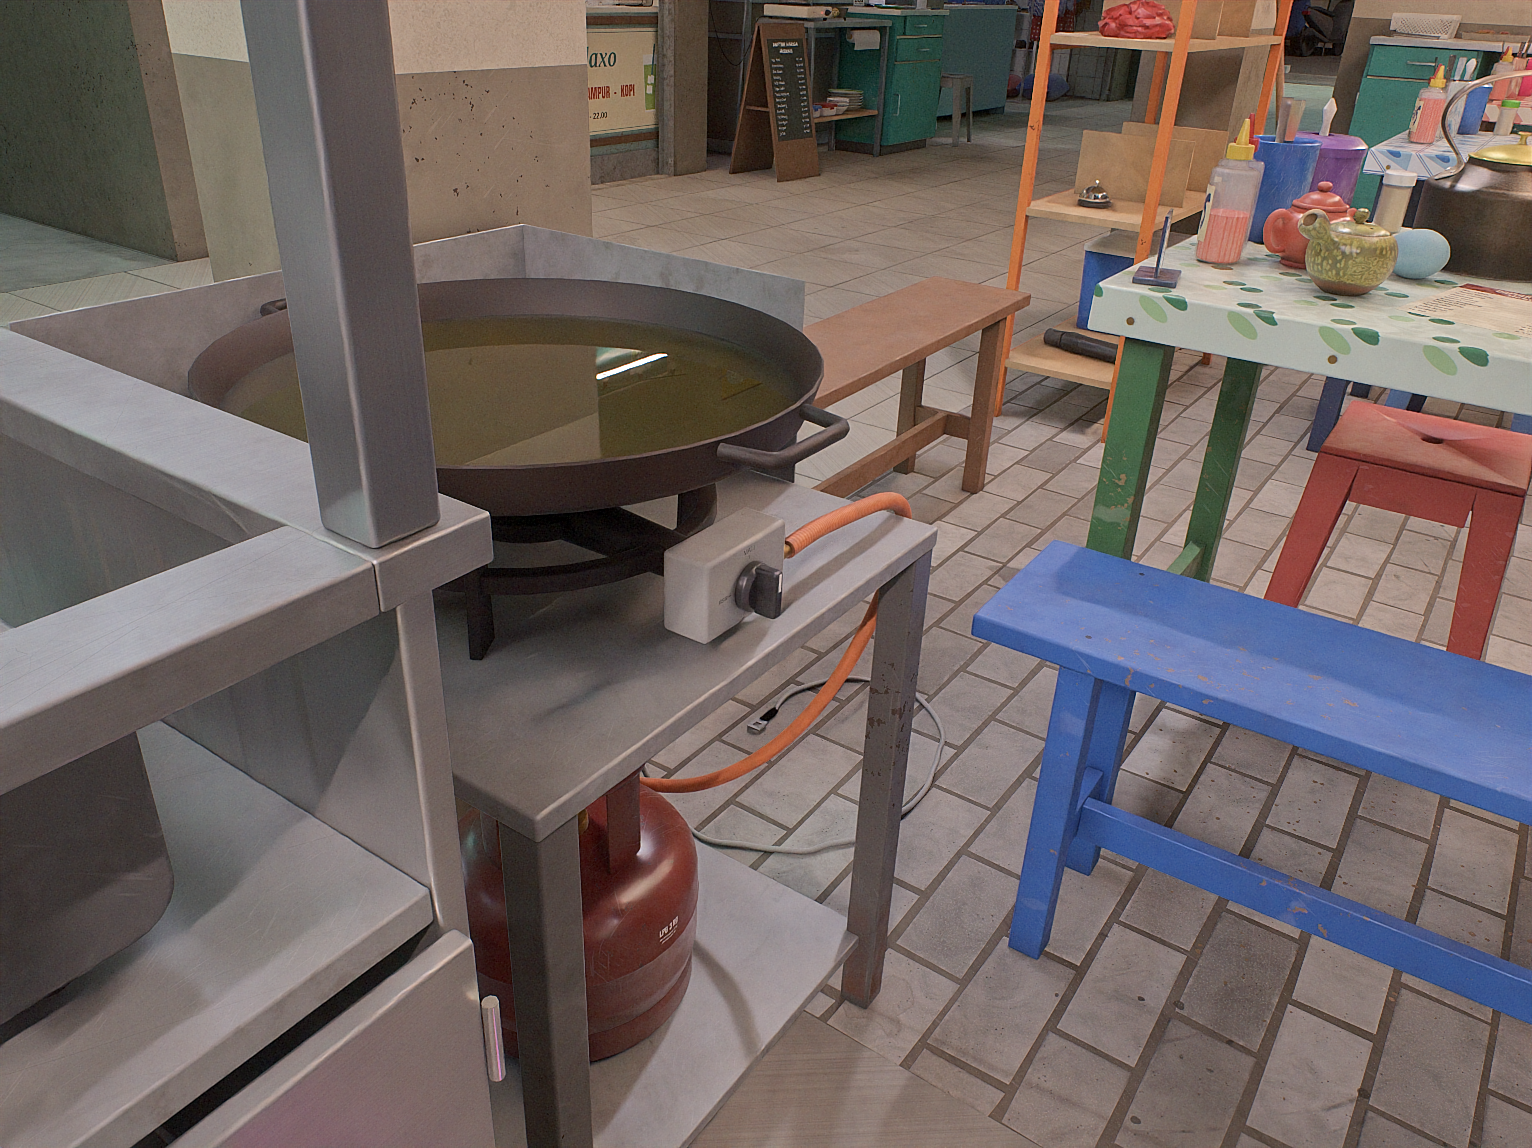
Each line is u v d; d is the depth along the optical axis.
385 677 0.471
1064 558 1.375
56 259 4.259
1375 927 1.237
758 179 6.494
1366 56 5.831
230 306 0.977
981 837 1.591
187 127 1.217
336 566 0.399
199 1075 0.435
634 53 6.094
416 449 0.410
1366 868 1.565
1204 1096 1.233
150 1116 0.422
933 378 3.399
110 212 4.439
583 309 1.098
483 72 1.149
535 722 0.765
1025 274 4.646
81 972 0.435
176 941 0.481
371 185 0.363
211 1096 0.816
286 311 0.964
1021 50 12.089
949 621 2.123
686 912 1.121
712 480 0.766
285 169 0.359
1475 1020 1.339
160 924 0.489
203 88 1.177
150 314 0.923
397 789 0.499
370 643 0.468
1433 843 1.619
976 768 1.730
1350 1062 1.281
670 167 6.450
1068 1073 1.252
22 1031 0.439
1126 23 2.637
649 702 0.791
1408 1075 1.268
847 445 2.889
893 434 2.970
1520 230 1.403
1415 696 1.133
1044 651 1.213
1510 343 1.175
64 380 0.557
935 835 1.593
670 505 1.081
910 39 7.284
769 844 1.563
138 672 0.341
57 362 0.580
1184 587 1.320
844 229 5.320
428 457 0.416
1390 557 2.439
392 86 0.359
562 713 0.776
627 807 1.061
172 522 0.528
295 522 0.428
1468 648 1.700
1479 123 2.972
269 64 0.345
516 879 0.721
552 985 0.751
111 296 3.847
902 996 1.338
